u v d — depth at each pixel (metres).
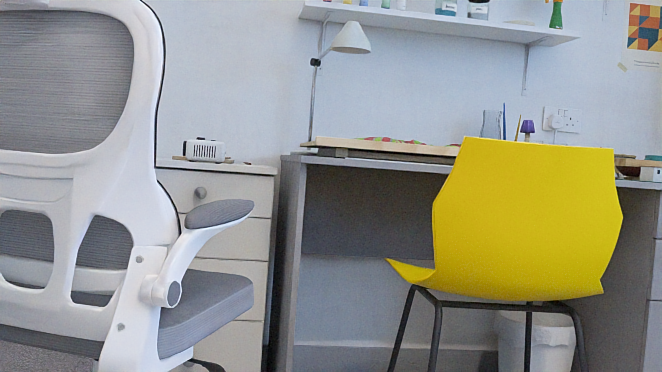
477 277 1.399
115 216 1.073
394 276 2.274
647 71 2.390
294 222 1.658
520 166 1.342
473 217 1.366
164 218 1.102
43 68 1.078
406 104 2.253
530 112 2.325
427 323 2.301
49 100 1.081
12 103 1.104
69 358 2.183
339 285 2.245
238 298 1.380
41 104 1.086
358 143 1.615
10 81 1.100
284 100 2.187
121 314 1.053
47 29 1.072
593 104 2.362
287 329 1.647
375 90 2.234
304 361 2.223
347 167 2.146
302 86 2.194
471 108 2.290
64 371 2.055
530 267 1.387
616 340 1.893
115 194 1.068
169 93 2.128
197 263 1.786
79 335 1.090
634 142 2.394
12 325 1.134
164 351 1.126
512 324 1.965
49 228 1.179
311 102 2.131
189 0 2.124
